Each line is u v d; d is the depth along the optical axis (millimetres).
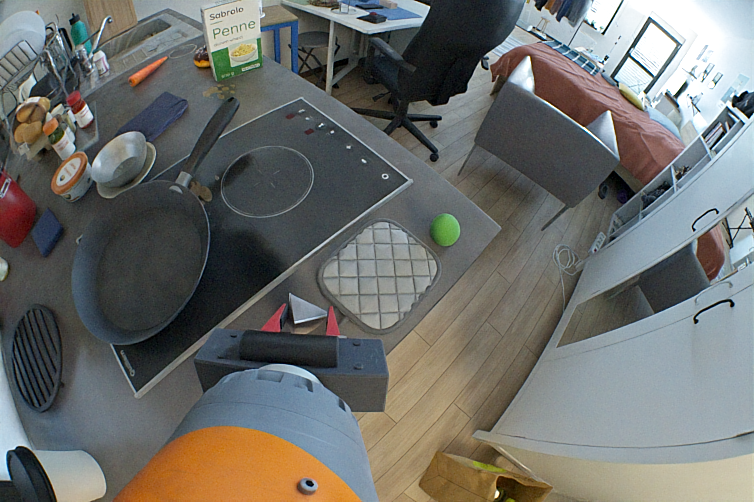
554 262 1560
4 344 176
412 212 428
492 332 1298
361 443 120
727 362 240
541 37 3772
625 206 1758
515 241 1578
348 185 427
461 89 1411
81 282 257
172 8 879
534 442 691
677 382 364
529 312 1378
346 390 177
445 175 1724
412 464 968
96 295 273
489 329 1303
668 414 327
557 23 4234
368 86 2081
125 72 537
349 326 336
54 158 367
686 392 316
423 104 2069
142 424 227
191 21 730
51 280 266
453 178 1724
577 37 4138
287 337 187
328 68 1649
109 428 207
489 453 1016
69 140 346
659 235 841
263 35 1466
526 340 1301
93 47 497
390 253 377
